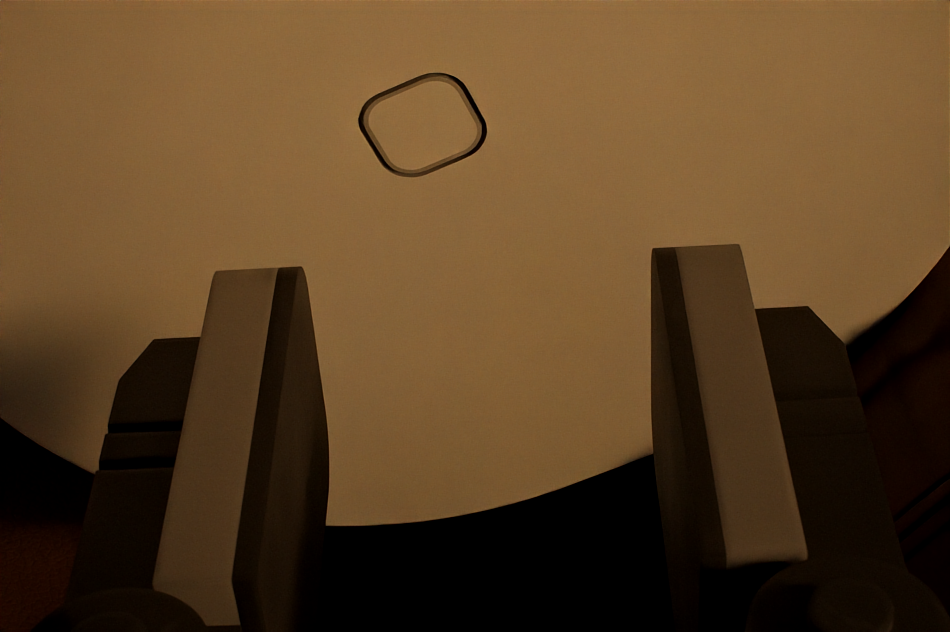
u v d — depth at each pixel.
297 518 0.127
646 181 0.175
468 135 0.168
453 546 0.275
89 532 0.117
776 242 0.184
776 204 0.180
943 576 0.181
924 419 0.187
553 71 0.164
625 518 0.276
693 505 0.111
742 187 0.178
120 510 0.119
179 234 0.173
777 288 0.190
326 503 0.145
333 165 0.169
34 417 0.191
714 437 0.116
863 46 0.168
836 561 0.104
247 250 0.175
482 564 0.279
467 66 0.163
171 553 0.110
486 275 0.181
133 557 0.115
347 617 0.285
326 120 0.165
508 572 0.282
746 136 0.173
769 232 0.183
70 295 0.177
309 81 0.161
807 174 0.178
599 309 0.187
